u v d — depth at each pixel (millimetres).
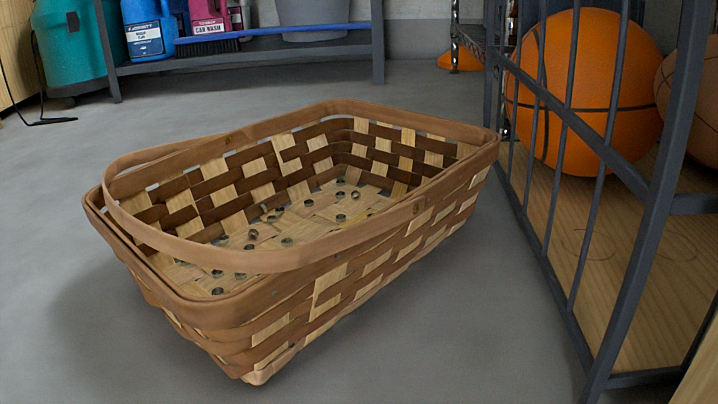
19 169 933
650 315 367
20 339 443
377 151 713
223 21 1356
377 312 477
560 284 420
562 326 436
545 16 419
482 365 402
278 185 679
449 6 1555
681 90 200
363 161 735
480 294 491
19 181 866
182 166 568
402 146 677
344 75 1454
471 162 492
